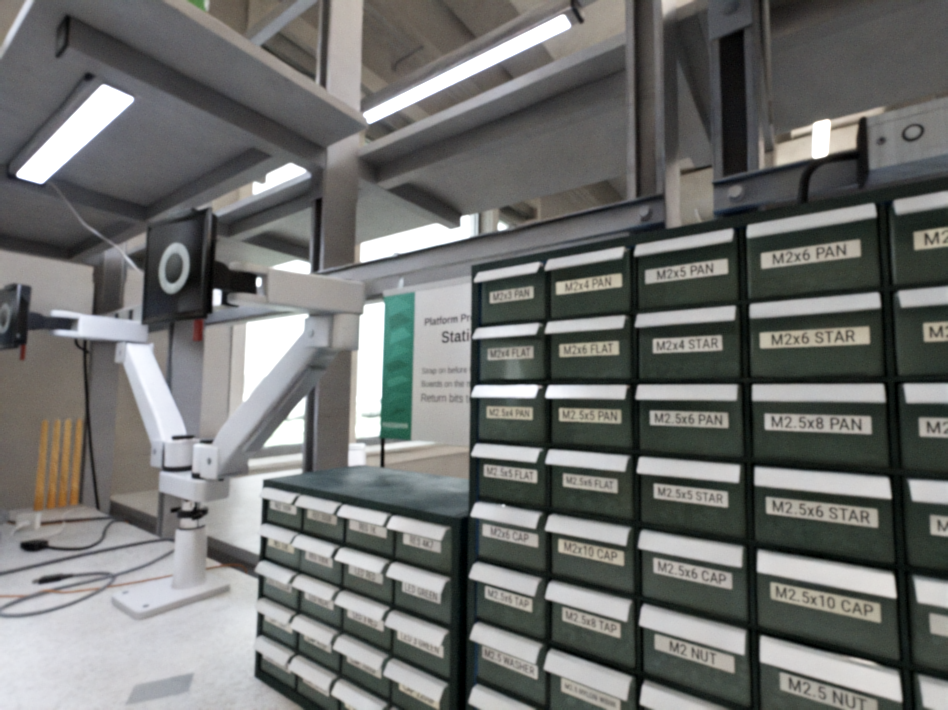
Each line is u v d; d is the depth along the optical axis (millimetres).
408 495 492
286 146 762
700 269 307
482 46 1165
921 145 337
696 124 705
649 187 528
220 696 527
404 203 1007
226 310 1134
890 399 250
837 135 4294
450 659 400
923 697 227
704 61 625
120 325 1011
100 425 1463
